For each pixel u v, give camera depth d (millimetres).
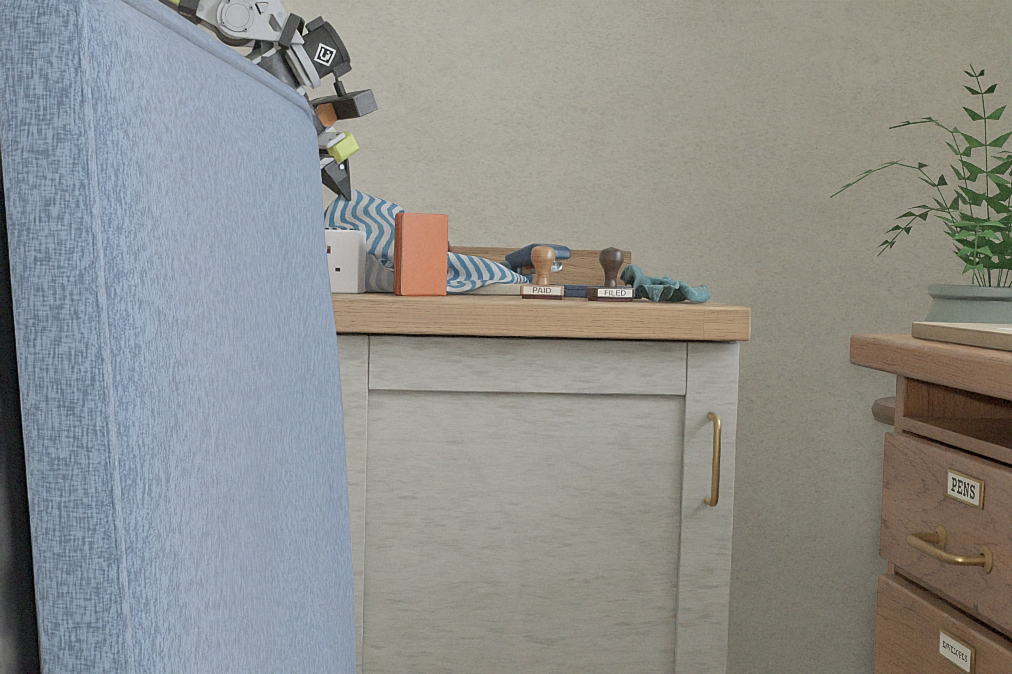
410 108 2248
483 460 1623
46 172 406
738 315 1607
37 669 448
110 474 415
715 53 2296
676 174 2301
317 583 691
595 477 1638
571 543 1640
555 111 2273
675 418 1645
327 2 2223
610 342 1623
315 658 660
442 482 1619
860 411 2361
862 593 2381
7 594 432
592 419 1634
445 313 1570
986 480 1157
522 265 1987
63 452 410
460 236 2269
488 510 1627
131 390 426
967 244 1907
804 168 2324
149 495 431
